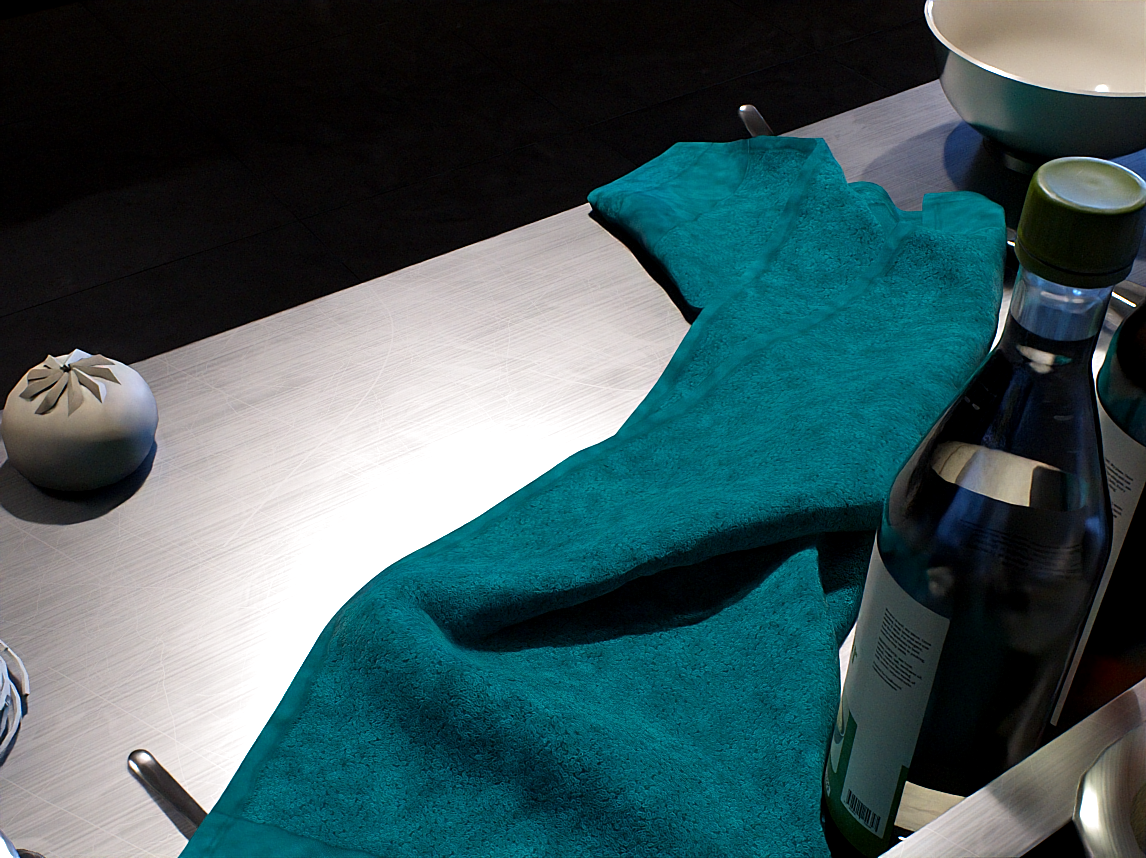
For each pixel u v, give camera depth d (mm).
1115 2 956
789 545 637
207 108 2819
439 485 693
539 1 3217
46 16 3111
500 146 2730
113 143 2711
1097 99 827
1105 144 860
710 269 811
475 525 666
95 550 656
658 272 832
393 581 610
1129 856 396
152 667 605
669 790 537
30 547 656
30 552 654
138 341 2253
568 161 2694
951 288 778
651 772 541
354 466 702
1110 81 959
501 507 674
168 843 541
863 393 689
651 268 835
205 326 2286
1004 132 877
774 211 857
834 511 628
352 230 2503
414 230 2506
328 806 545
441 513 678
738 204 872
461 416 732
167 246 2454
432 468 702
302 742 571
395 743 565
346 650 597
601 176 2655
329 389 746
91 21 3097
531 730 549
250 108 2823
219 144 2715
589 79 2942
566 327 790
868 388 693
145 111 2805
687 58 3021
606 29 3117
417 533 668
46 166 2643
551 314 799
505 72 2958
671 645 609
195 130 2753
